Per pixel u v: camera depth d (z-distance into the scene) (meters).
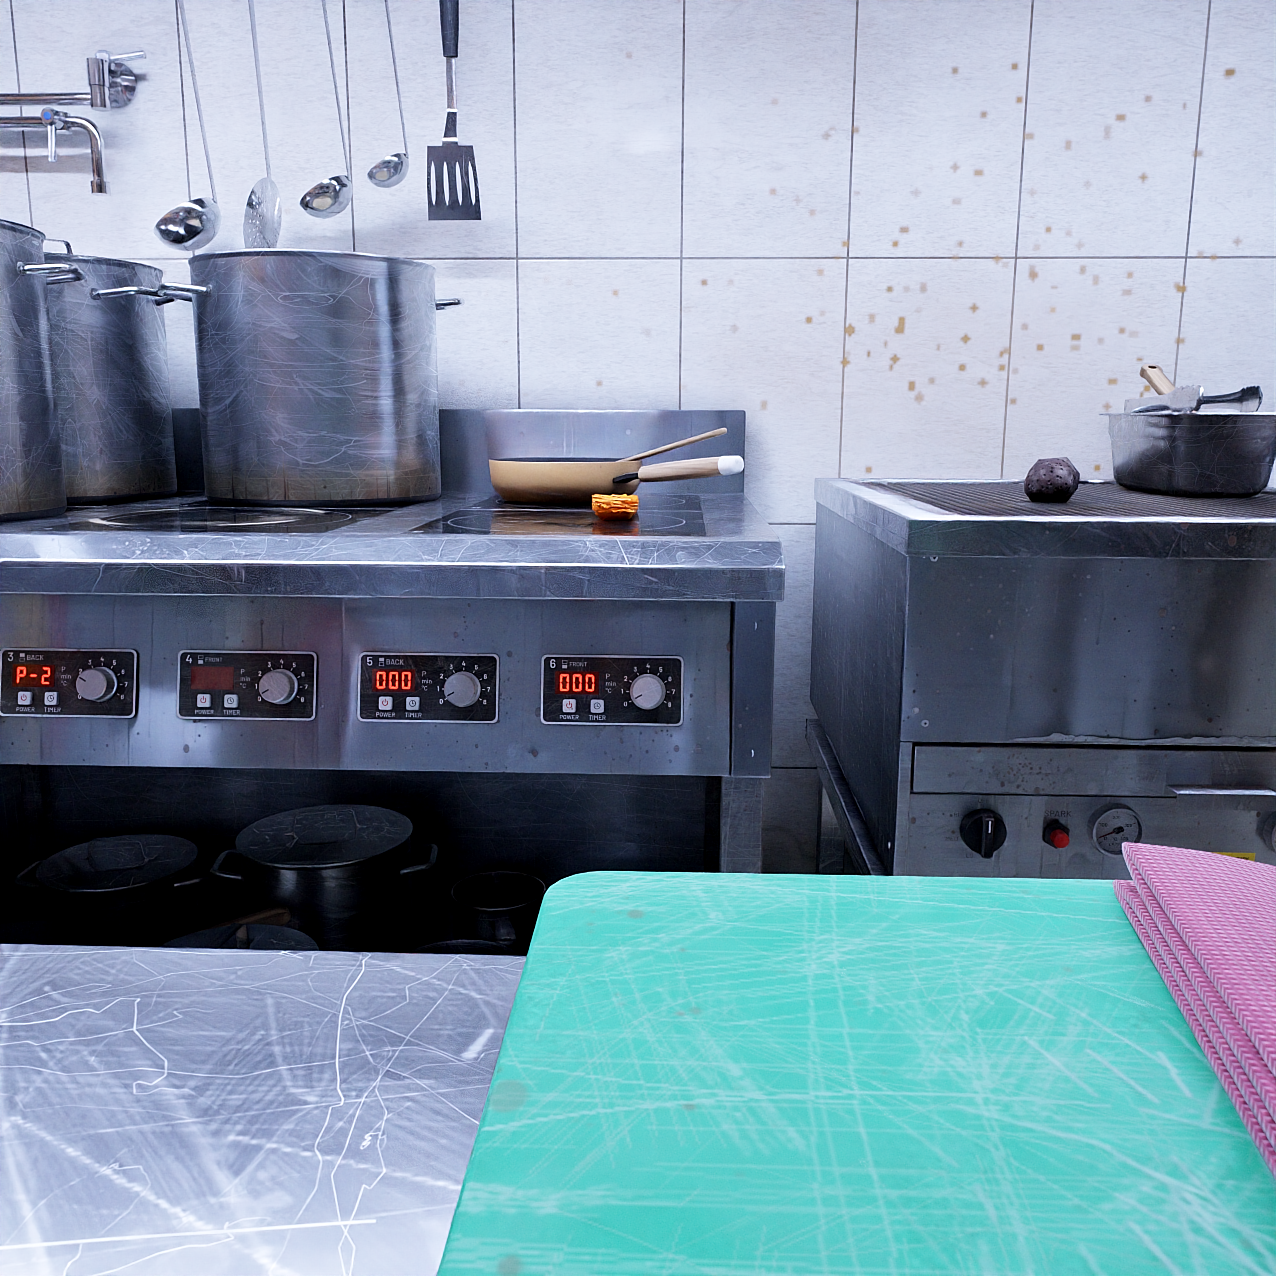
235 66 1.691
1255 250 1.682
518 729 1.094
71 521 1.224
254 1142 0.175
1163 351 1.715
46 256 1.407
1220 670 1.024
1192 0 1.621
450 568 1.035
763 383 1.748
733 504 1.509
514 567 1.033
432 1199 0.163
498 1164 0.139
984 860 1.087
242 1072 0.194
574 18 1.659
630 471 1.511
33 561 1.051
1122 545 1.000
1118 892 0.216
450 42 1.599
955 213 1.689
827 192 1.691
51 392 1.279
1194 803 1.022
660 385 1.755
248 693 1.103
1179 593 1.012
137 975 0.228
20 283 1.209
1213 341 1.709
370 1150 0.174
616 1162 0.140
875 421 1.752
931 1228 0.129
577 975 0.187
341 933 1.557
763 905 0.214
